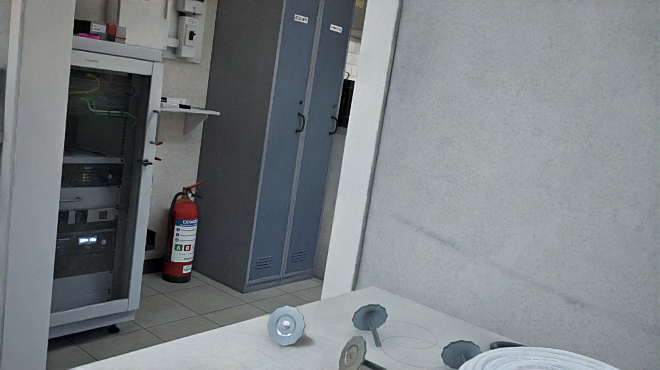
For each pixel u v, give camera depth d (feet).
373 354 1.930
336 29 10.611
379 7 2.630
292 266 11.115
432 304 2.551
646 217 2.029
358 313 2.056
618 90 2.071
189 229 10.241
